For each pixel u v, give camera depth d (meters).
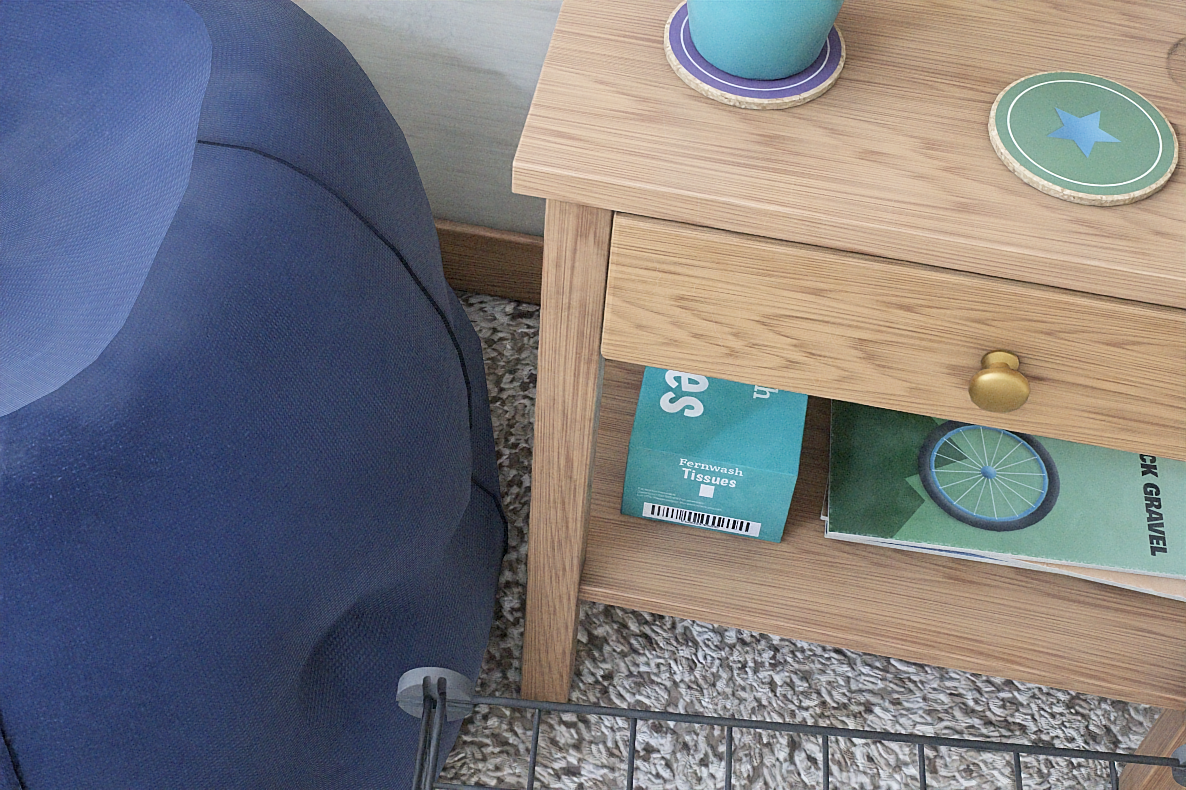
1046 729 1.361
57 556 0.854
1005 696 1.377
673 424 1.207
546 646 1.270
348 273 1.000
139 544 0.881
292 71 1.048
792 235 0.871
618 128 0.889
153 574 0.886
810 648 1.394
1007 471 1.288
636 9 0.951
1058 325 0.887
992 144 0.898
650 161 0.875
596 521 1.253
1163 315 0.869
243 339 0.924
